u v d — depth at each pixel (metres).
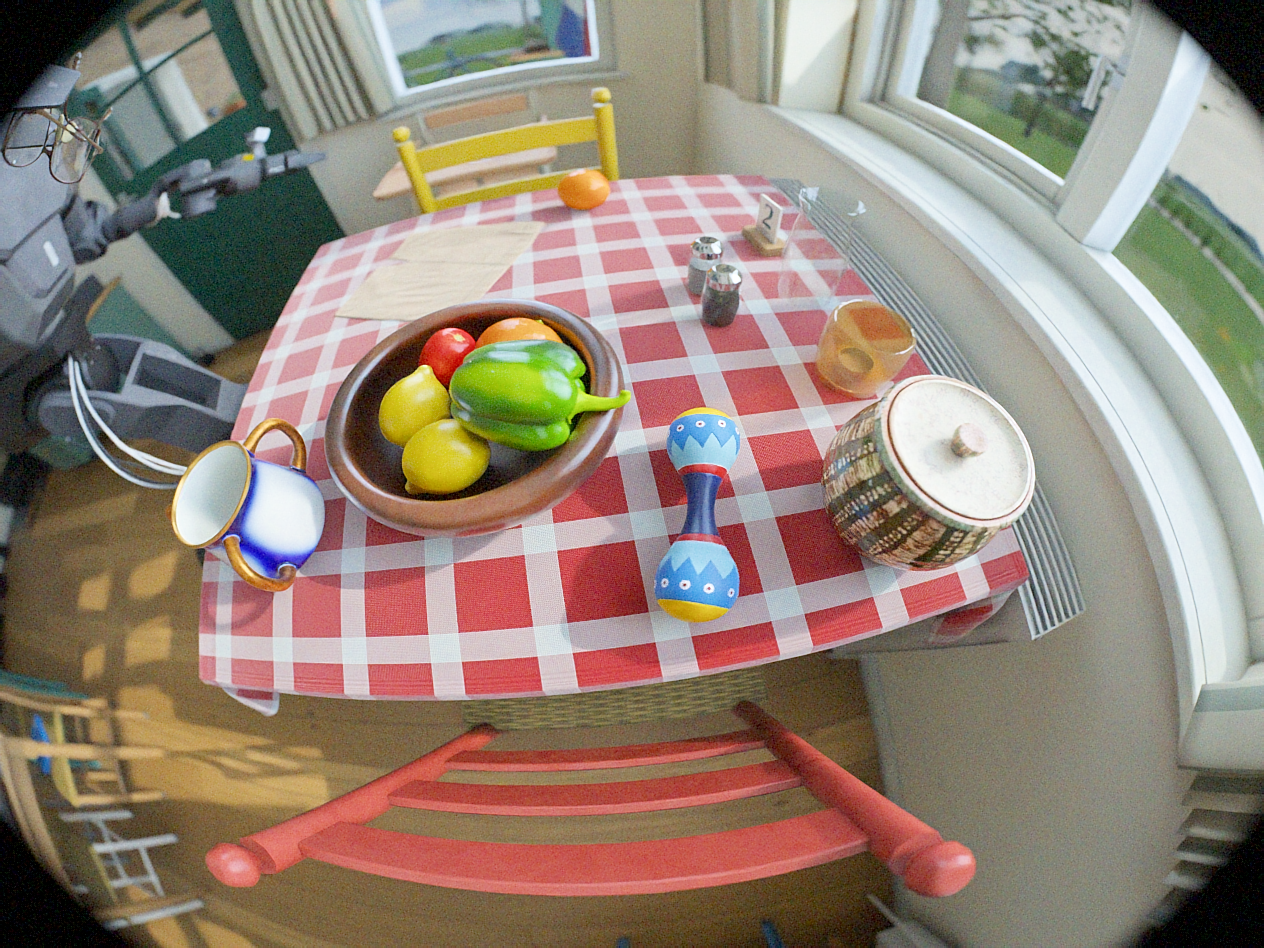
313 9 0.414
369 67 0.687
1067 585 0.320
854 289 0.483
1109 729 0.242
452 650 0.307
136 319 1.146
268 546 0.276
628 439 0.391
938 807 0.540
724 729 0.879
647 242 0.539
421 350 0.388
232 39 0.387
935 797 0.560
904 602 0.308
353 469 0.299
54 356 0.227
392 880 0.643
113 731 0.716
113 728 0.724
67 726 0.640
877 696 0.833
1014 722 0.411
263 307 1.524
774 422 0.394
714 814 0.771
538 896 0.652
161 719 0.799
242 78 0.555
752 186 0.626
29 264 0.130
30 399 0.234
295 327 0.508
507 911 0.620
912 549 0.251
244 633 0.307
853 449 0.276
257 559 0.273
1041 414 0.381
